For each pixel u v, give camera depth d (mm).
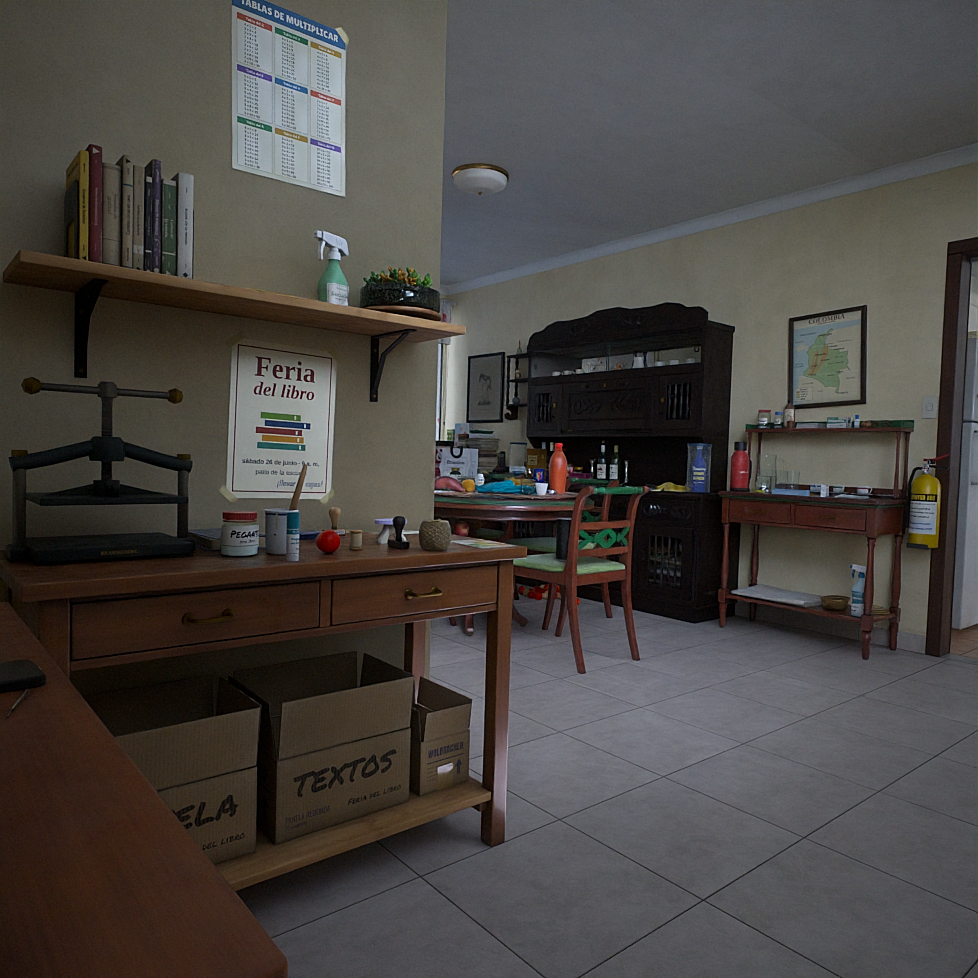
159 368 1678
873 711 2897
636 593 4694
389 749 1689
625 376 4943
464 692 2980
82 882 365
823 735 2622
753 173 4027
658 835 1886
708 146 3701
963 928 1540
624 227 5026
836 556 4169
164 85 1654
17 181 1488
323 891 1603
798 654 3738
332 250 1834
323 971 1356
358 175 1974
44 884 362
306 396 1908
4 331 1486
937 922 1558
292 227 1863
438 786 1791
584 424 5237
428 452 2165
